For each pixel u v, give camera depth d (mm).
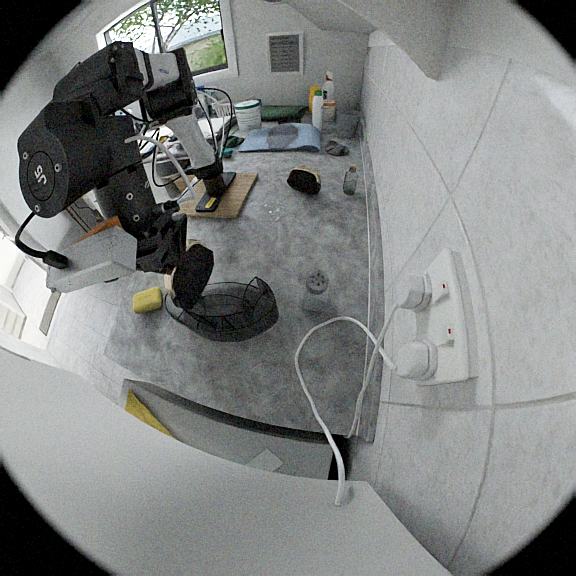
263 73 922
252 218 568
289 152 753
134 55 72
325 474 308
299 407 343
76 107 51
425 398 170
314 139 750
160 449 149
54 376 141
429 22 85
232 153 772
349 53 739
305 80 950
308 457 329
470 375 108
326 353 392
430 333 165
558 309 50
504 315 95
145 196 151
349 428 319
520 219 83
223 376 370
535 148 56
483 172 118
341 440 461
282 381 367
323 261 495
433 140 201
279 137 784
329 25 444
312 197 607
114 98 77
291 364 383
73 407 115
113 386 1063
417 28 100
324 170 683
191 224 568
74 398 135
